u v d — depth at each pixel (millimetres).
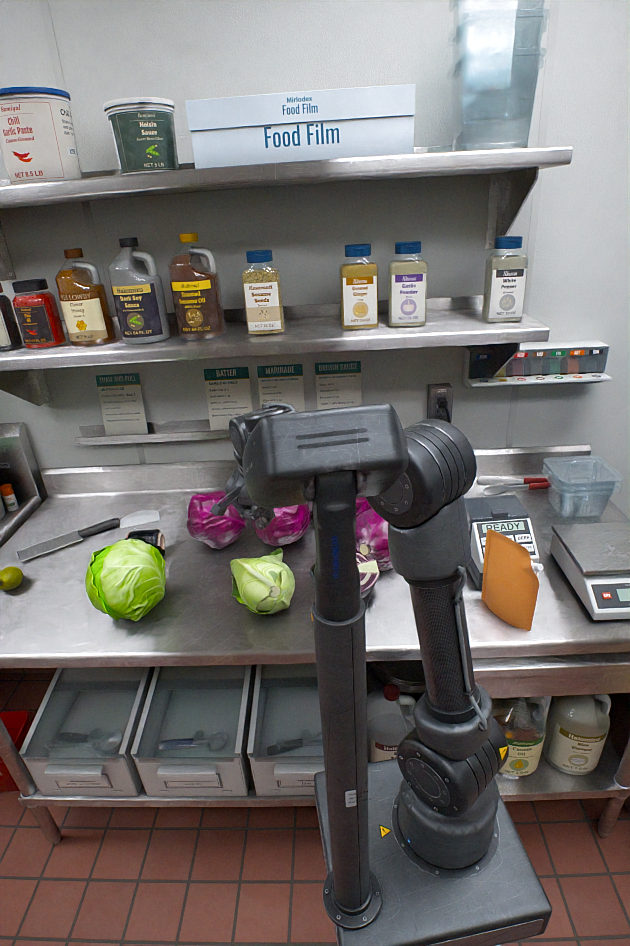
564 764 1439
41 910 1447
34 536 1579
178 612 1241
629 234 1417
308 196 1393
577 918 1361
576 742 1386
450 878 784
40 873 1536
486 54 1240
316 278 1490
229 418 1661
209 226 1432
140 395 1646
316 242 1446
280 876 1504
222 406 1650
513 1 1190
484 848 792
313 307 1512
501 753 751
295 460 410
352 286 1275
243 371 1613
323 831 862
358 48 1241
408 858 815
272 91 1285
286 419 418
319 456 412
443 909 749
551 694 1193
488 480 1690
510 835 834
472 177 1364
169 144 1180
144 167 1170
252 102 1101
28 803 1485
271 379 1619
